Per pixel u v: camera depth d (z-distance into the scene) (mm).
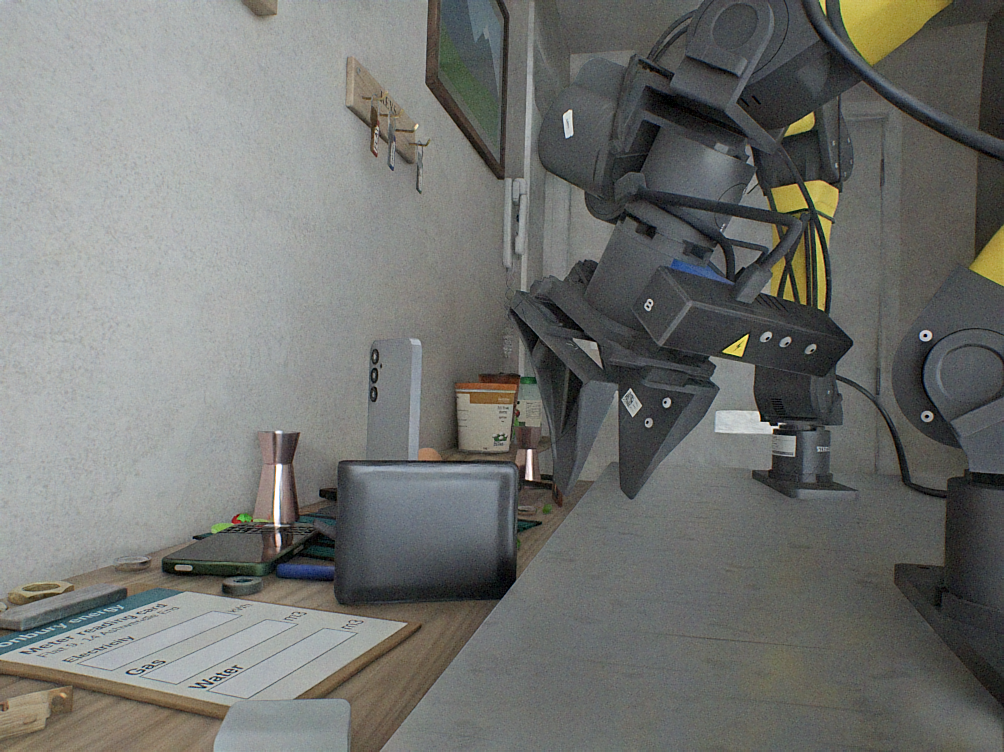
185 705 296
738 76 354
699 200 363
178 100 617
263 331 761
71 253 510
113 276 551
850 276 2746
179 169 622
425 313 1271
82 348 523
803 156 816
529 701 242
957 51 2670
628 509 655
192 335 647
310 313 860
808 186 812
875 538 547
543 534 692
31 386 480
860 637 315
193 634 379
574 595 371
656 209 395
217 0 665
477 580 466
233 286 706
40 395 487
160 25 591
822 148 797
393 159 1022
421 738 214
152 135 587
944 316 308
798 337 362
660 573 423
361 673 344
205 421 669
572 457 425
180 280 629
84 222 521
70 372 513
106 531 550
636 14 2649
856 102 2727
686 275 341
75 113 509
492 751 208
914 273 2695
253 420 747
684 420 438
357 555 451
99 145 532
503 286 1876
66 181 503
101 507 545
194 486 655
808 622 336
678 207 386
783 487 791
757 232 2821
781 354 367
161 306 606
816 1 272
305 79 833
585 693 250
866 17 336
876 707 243
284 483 700
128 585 468
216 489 688
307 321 854
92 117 524
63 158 500
